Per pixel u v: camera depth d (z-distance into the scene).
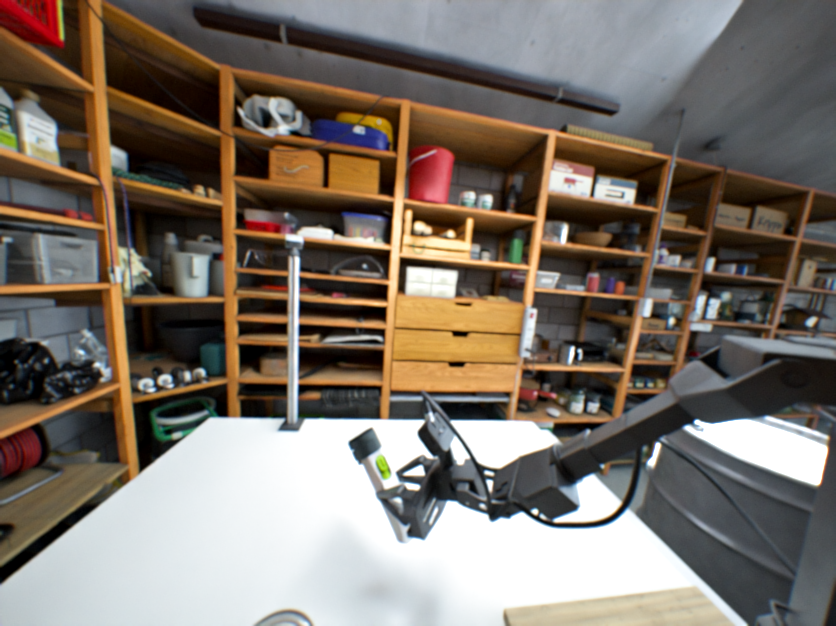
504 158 1.791
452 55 1.320
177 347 1.522
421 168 1.362
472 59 1.335
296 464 0.641
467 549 0.471
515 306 1.589
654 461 1.181
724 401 0.194
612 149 1.555
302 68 1.379
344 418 2.087
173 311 1.768
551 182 1.549
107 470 1.076
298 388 1.557
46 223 0.896
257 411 1.969
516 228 1.780
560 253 1.904
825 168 1.920
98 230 0.966
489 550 0.472
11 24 0.660
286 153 1.294
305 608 0.367
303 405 2.017
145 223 1.632
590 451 0.273
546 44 1.271
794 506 0.750
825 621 0.186
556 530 0.523
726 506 0.870
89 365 0.976
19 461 0.927
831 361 0.165
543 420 1.771
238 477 0.585
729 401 0.192
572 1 1.125
